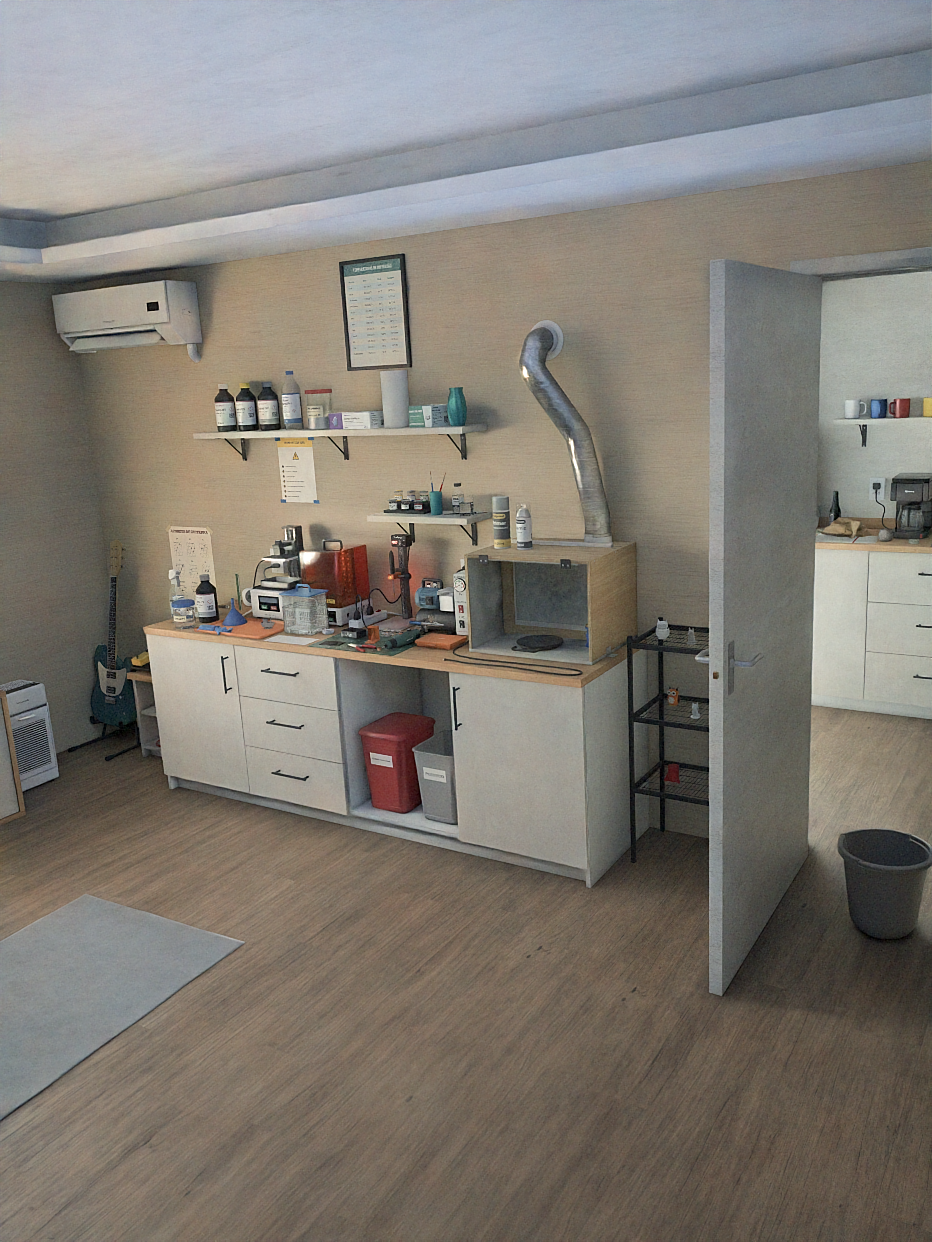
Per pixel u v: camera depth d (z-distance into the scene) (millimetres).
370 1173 2455
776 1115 2569
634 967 3231
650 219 3645
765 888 3377
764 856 3335
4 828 4543
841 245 3338
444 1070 2803
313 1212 2350
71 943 3550
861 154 3000
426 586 4527
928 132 2746
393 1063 2843
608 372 3857
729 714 2893
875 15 2396
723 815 2918
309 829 4358
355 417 4329
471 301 4093
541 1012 3032
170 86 2643
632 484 3907
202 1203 2394
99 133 3080
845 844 3376
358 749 4292
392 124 3168
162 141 3222
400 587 4462
